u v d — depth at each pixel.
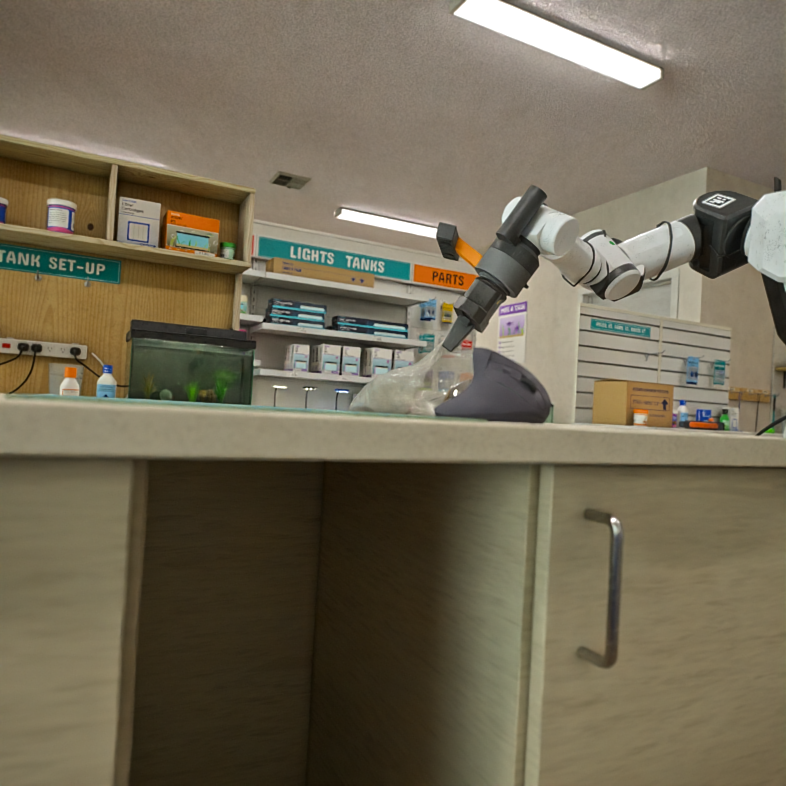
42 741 0.387
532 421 0.630
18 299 2.237
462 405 0.631
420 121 3.985
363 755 0.853
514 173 4.746
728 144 4.067
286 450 0.430
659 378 3.334
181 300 2.490
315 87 3.634
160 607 0.932
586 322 3.099
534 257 1.035
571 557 0.580
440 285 4.689
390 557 0.817
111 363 2.376
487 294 1.031
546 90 3.526
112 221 2.213
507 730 0.589
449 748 0.672
